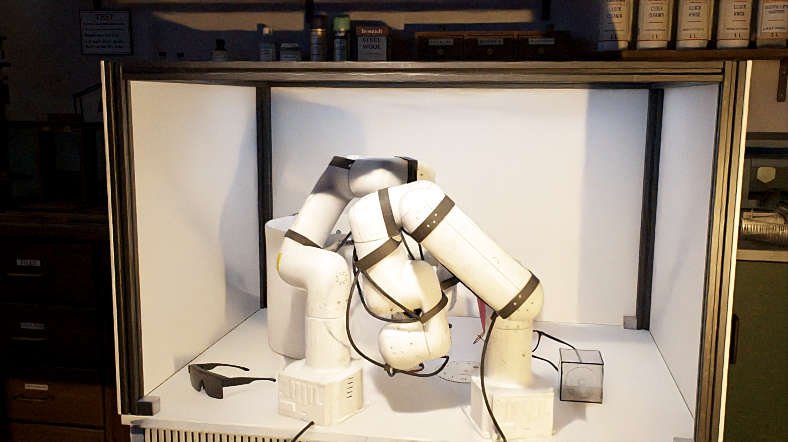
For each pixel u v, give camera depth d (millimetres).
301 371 1371
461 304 1993
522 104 1891
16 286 2343
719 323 1170
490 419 1278
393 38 2661
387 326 1313
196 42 2798
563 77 1155
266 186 2004
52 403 2380
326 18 2613
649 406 1425
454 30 2618
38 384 2378
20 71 2947
